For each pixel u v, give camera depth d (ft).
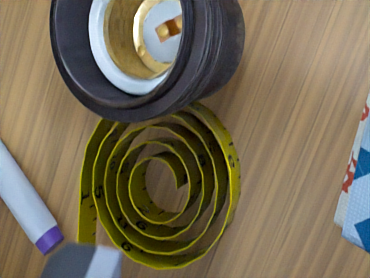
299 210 0.693
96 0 0.521
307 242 0.693
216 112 0.717
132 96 0.525
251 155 0.707
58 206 0.815
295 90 0.680
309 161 0.682
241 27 0.601
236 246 0.726
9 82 0.823
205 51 0.456
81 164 0.794
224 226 0.676
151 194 0.761
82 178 0.740
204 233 0.739
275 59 0.684
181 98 0.476
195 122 0.703
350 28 0.651
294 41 0.674
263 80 0.692
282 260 0.706
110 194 0.737
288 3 0.672
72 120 0.792
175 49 0.577
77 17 0.512
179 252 0.755
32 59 0.805
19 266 0.850
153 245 0.733
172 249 0.718
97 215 0.793
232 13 0.574
